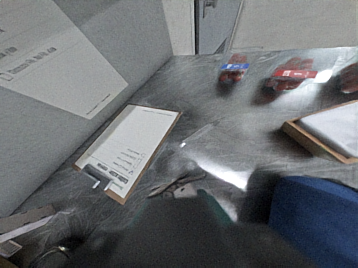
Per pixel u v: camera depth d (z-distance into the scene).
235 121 0.210
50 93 0.194
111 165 0.227
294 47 1.002
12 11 0.133
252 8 0.876
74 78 0.211
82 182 0.228
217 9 0.561
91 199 0.203
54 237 0.184
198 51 0.614
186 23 0.433
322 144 0.129
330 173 0.138
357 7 0.700
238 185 0.156
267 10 0.856
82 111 0.252
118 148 0.246
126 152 0.235
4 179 0.198
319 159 0.148
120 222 0.171
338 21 0.778
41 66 0.171
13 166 0.200
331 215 0.076
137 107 0.308
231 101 0.238
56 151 0.247
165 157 0.209
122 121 0.293
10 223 0.163
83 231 0.178
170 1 0.327
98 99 0.269
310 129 0.134
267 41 1.036
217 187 0.162
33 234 0.197
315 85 0.206
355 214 0.071
